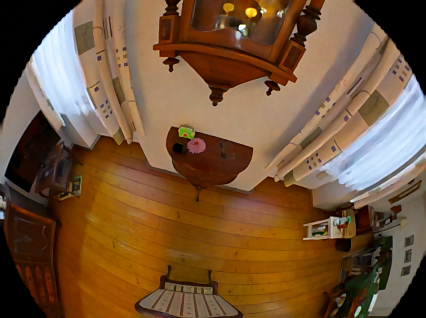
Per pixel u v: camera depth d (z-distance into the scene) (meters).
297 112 0.505
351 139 0.310
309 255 1.295
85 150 1.292
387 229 1.132
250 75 0.317
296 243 1.352
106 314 0.457
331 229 0.979
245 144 0.810
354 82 0.192
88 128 1.095
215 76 0.347
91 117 0.945
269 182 1.661
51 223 0.547
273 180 1.689
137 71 0.419
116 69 0.324
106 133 1.222
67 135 1.005
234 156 0.749
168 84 0.501
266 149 0.806
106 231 0.991
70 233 0.781
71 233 0.790
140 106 0.634
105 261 0.836
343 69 0.213
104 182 1.208
